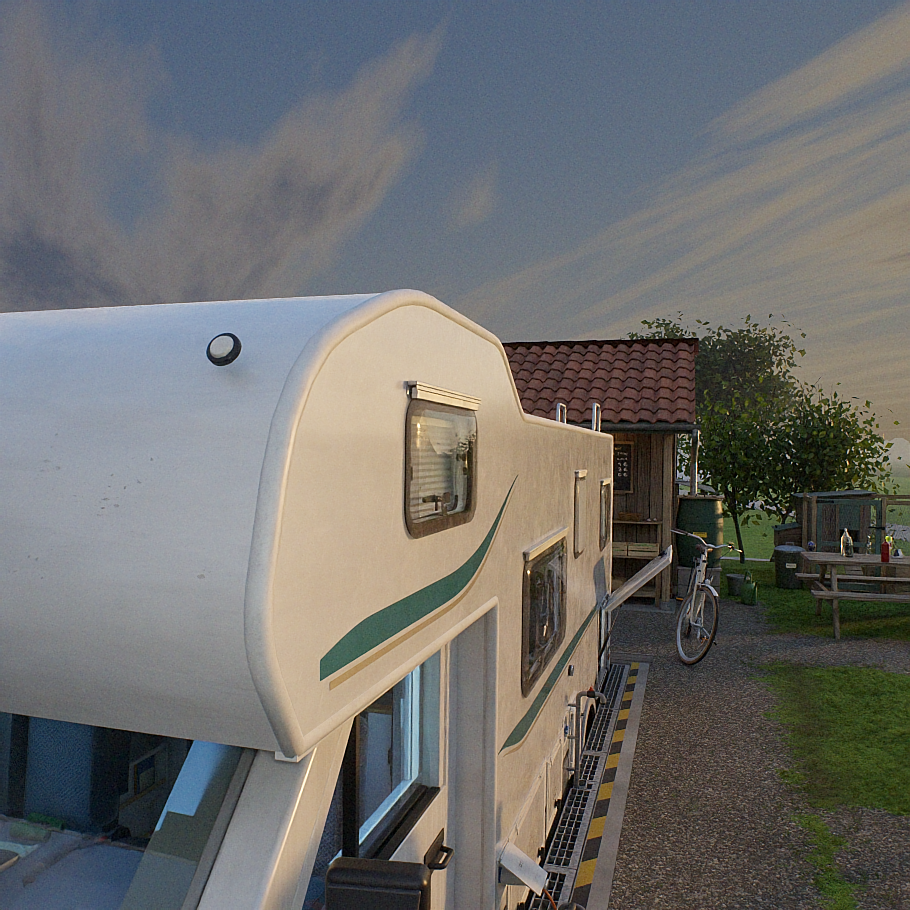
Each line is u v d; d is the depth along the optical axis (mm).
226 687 1233
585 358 11161
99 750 2843
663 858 3573
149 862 1588
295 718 1266
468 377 2274
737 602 9829
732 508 13556
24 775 2956
